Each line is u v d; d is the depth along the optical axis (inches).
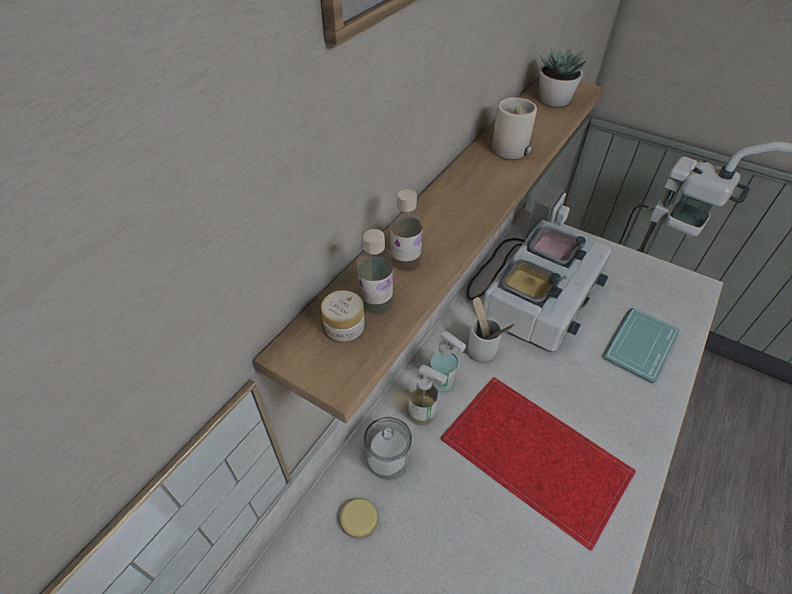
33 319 15.29
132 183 16.25
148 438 21.89
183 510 25.90
